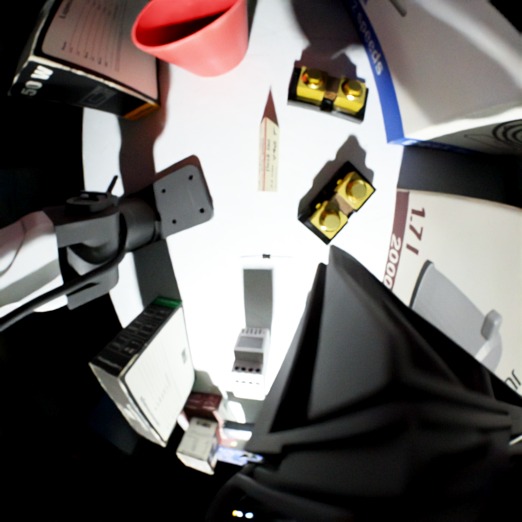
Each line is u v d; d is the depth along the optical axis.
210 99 0.182
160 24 0.095
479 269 0.075
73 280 0.101
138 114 0.184
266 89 0.172
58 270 0.094
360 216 0.206
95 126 0.203
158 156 0.212
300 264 0.234
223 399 0.345
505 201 0.150
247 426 0.303
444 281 0.110
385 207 0.197
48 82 0.054
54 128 0.893
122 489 1.206
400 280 0.179
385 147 0.175
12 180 0.603
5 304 0.055
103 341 1.593
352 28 0.121
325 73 0.133
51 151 0.942
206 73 0.156
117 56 0.098
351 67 0.147
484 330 0.064
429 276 0.130
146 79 0.151
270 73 0.164
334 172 0.195
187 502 2.424
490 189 0.154
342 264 0.075
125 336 0.190
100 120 0.199
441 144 0.132
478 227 0.076
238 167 0.207
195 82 0.175
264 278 0.247
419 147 0.166
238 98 0.179
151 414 0.183
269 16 0.130
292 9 0.121
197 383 0.345
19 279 0.065
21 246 0.064
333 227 0.173
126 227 0.174
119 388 0.145
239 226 0.229
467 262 0.087
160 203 0.222
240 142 0.197
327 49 0.142
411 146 0.167
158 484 1.523
